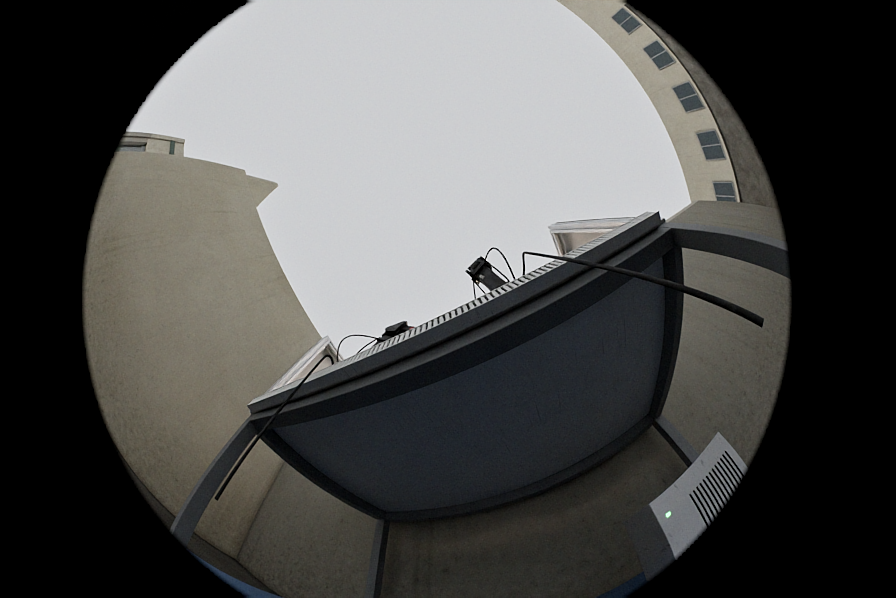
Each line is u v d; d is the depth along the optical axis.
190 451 0.532
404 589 0.271
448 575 0.335
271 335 2.121
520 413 0.453
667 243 0.281
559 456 0.533
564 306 0.323
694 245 0.215
